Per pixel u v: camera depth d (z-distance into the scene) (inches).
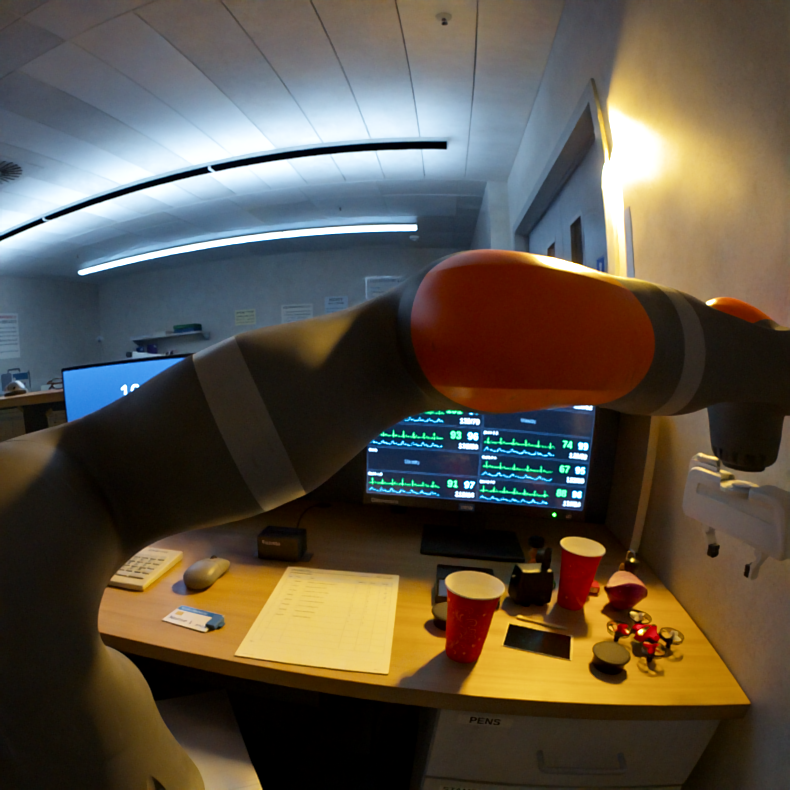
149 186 106.40
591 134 41.55
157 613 29.40
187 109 69.26
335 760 52.47
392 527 43.06
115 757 15.55
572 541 28.15
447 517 45.32
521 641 24.70
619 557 34.61
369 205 137.41
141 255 191.35
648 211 26.99
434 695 21.59
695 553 25.21
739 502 16.04
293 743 55.49
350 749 32.73
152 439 12.43
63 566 12.25
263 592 31.92
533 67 45.71
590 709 19.24
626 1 14.02
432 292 11.19
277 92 64.99
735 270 17.18
